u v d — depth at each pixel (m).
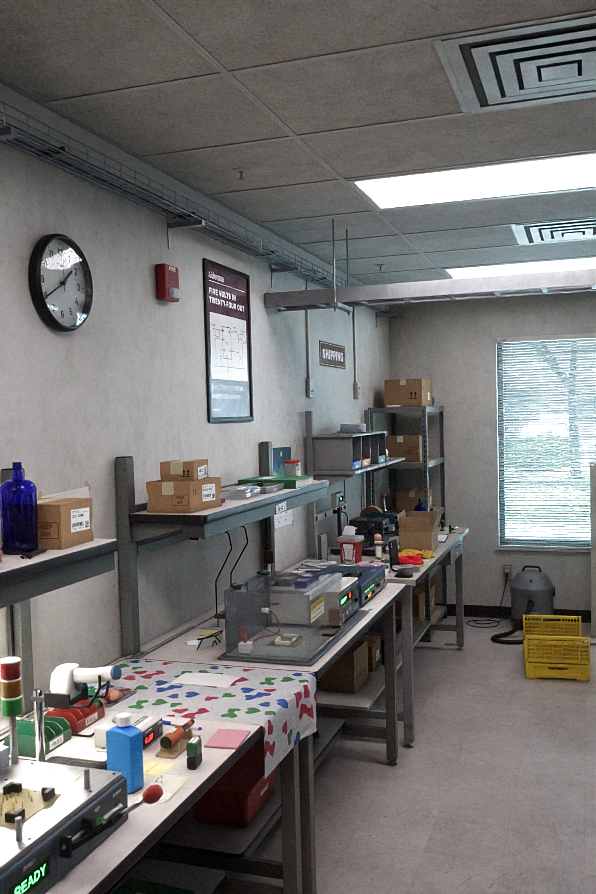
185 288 3.620
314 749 3.957
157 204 3.390
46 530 2.237
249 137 3.043
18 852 1.482
